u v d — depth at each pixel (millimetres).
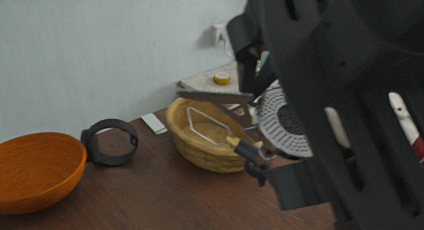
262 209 403
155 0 1097
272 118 218
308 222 391
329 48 119
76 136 1096
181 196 413
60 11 896
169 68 1268
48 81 952
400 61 108
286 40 127
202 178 444
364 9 93
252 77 205
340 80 117
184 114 534
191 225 376
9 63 863
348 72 112
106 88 1101
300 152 203
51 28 898
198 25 1286
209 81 1314
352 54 108
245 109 194
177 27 1213
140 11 1073
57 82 972
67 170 418
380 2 93
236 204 407
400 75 126
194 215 388
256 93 229
